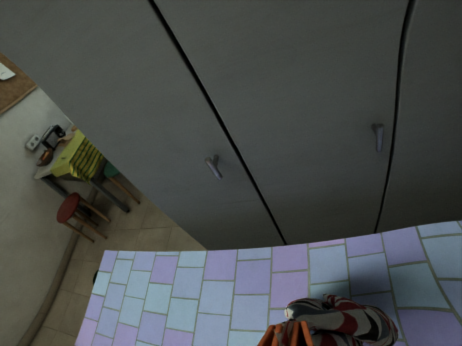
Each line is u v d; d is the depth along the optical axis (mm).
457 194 471
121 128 438
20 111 1773
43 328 1604
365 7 225
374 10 226
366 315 124
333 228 658
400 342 335
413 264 398
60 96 380
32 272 1669
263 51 296
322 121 376
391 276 406
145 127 431
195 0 247
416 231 434
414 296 365
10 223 1589
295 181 508
